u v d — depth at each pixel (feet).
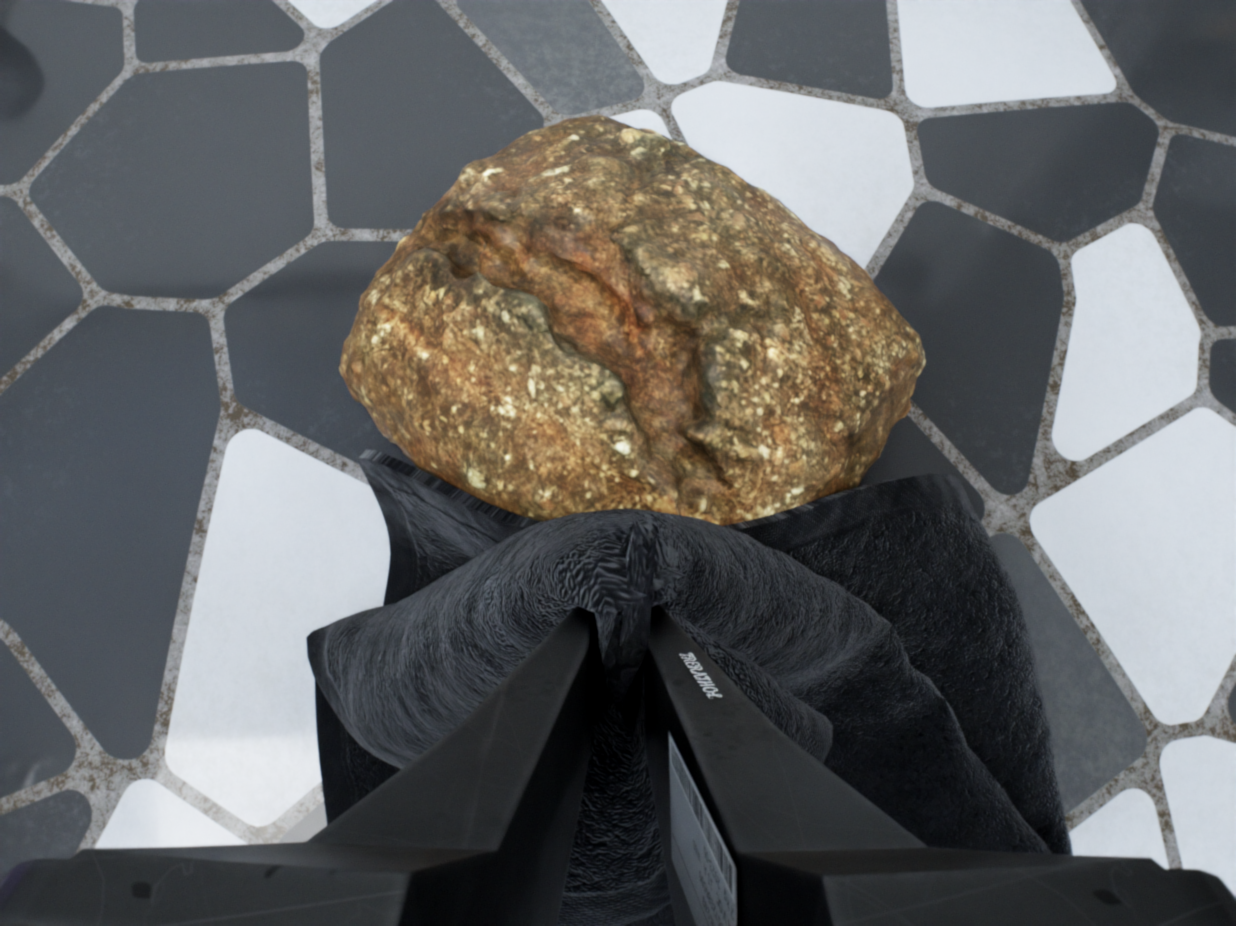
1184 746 0.884
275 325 1.019
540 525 0.520
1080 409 1.005
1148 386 1.017
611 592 0.362
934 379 1.013
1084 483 0.977
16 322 1.016
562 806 0.318
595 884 0.431
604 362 0.715
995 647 0.830
